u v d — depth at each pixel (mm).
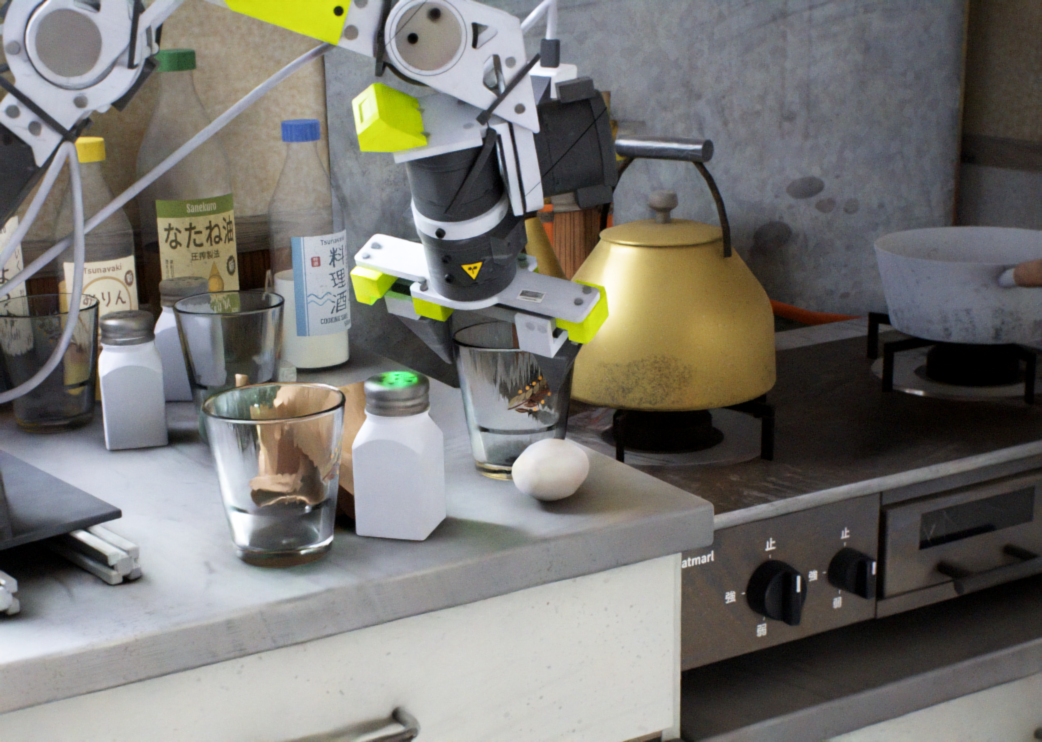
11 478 1067
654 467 1257
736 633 1193
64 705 894
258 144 1485
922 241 1534
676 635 1109
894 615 1313
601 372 1255
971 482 1268
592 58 1620
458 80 912
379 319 1581
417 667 995
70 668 871
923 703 1215
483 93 914
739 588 1184
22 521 985
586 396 1269
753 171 1745
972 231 1534
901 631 1283
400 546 995
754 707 1168
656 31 1647
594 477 1107
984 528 1281
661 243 1246
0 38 1358
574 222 1663
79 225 939
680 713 1163
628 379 1243
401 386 983
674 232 1259
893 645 1259
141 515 1068
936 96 1838
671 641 1084
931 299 1408
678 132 1689
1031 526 1306
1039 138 1775
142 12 931
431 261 994
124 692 909
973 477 1268
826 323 1799
